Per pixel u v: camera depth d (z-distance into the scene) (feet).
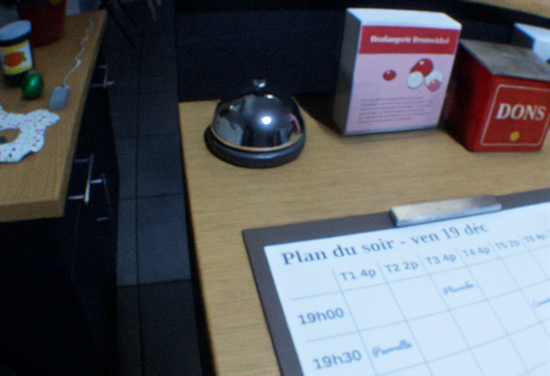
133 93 8.713
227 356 0.846
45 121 2.936
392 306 0.942
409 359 0.842
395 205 1.208
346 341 0.872
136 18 12.092
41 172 2.535
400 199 1.228
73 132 2.915
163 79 9.193
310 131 1.456
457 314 0.927
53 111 3.065
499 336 0.880
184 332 4.810
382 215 1.160
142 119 7.986
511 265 1.041
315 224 1.122
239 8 1.385
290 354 0.846
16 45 3.091
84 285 3.172
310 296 0.954
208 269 1.008
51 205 2.389
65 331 3.072
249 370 0.825
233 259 1.035
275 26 1.448
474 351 0.853
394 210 1.147
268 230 1.098
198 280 1.133
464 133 1.446
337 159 1.349
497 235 1.121
